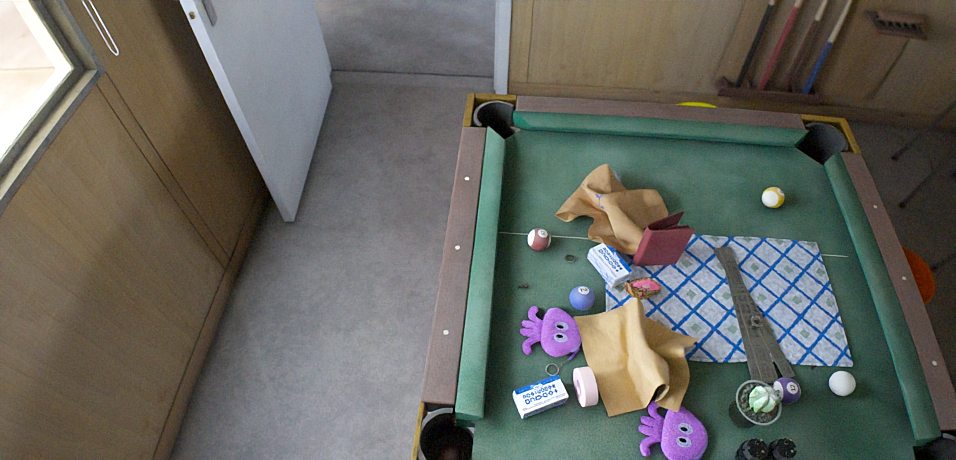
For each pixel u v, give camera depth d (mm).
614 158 1340
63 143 1180
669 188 1278
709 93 2551
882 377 978
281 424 1738
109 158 1343
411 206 2282
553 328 1045
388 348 1895
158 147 1549
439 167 2415
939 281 1996
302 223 2238
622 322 1051
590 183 1212
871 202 1185
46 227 1147
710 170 1310
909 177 2334
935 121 2138
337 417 1751
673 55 2402
